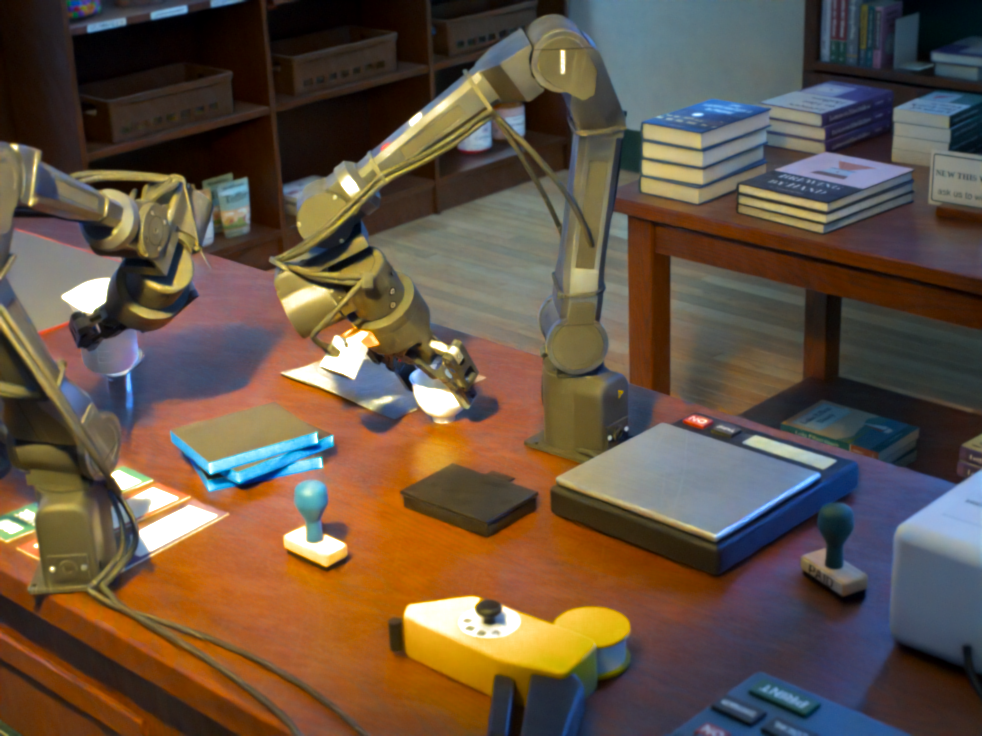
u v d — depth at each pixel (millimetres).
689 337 4558
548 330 1713
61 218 1540
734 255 3094
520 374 1965
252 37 5008
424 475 1729
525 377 1956
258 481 1731
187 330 2143
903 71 4868
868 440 3341
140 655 1449
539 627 1370
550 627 1369
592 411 1720
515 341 4583
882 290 2896
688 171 3123
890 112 3521
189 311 2207
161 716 1520
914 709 1313
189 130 4859
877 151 3403
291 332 2121
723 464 1628
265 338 2106
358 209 1625
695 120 3148
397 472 1738
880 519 1601
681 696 1342
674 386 4256
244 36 5032
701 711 1322
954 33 5016
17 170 1361
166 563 1579
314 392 1941
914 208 3047
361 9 5625
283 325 2146
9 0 4626
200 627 1470
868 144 3454
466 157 5875
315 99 5173
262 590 1525
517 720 1320
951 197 2997
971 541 1322
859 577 1463
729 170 3174
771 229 2970
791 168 3101
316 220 1641
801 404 3677
